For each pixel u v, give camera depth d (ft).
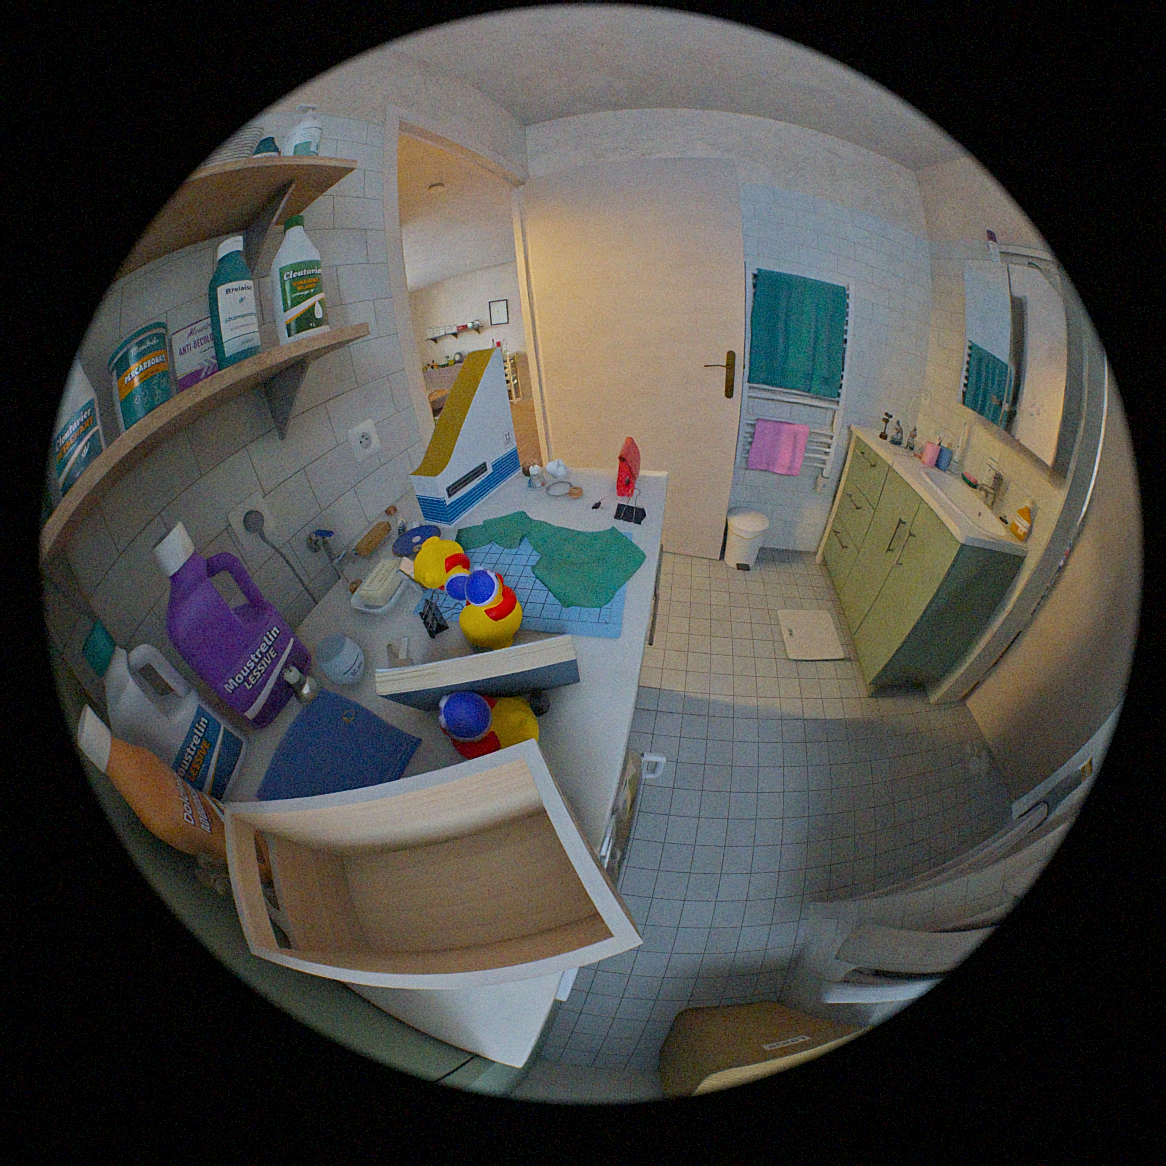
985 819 1.188
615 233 3.337
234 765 0.697
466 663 0.859
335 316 1.498
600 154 2.651
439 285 14.515
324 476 1.789
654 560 1.703
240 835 0.271
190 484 0.845
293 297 0.891
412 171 2.860
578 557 1.720
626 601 1.497
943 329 2.469
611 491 2.303
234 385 0.704
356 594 1.538
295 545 1.620
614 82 1.165
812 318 3.430
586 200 3.061
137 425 0.281
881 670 3.165
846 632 4.485
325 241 1.103
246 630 0.881
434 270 11.534
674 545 6.284
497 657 0.871
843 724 3.339
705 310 3.717
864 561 3.984
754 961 1.294
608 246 3.496
